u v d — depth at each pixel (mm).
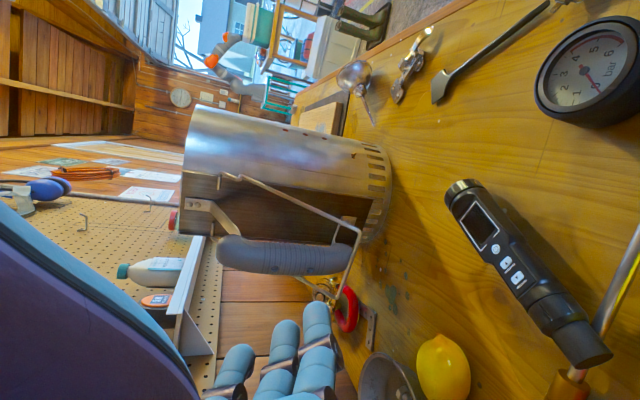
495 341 274
